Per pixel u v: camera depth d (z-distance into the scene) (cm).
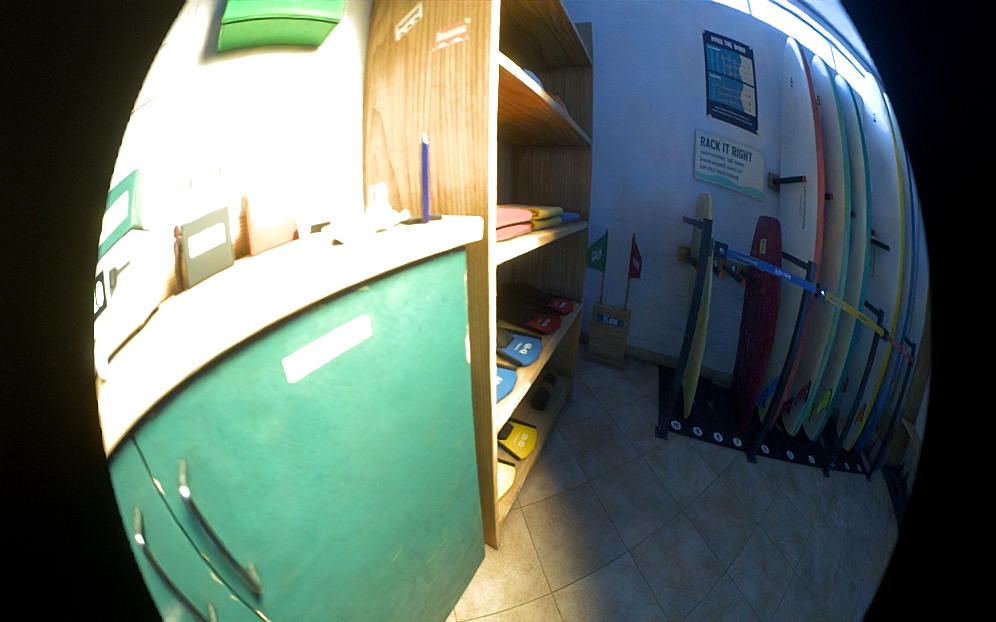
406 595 36.2
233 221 29.0
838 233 52.6
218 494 9.8
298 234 35.3
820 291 58.4
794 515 60.9
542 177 121.8
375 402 27.9
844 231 47.1
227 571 8.4
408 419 33.6
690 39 98.4
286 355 17.3
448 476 44.8
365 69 47.5
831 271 63.0
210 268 20.2
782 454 93.0
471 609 63.3
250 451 13.7
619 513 92.0
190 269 16.4
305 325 18.8
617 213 168.9
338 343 22.4
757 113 92.0
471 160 42.8
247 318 12.7
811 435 89.8
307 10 21.0
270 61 24.3
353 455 25.4
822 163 46.6
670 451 115.8
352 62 43.7
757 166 104.8
